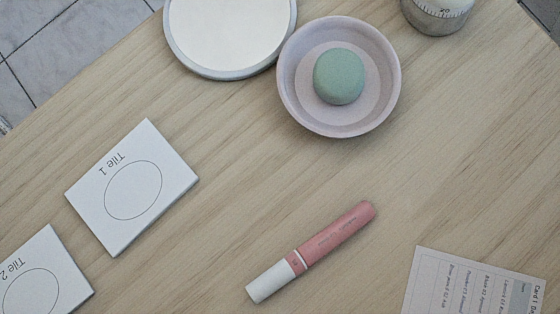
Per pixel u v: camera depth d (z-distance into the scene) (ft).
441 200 1.688
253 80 1.786
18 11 4.738
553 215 1.672
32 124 1.760
